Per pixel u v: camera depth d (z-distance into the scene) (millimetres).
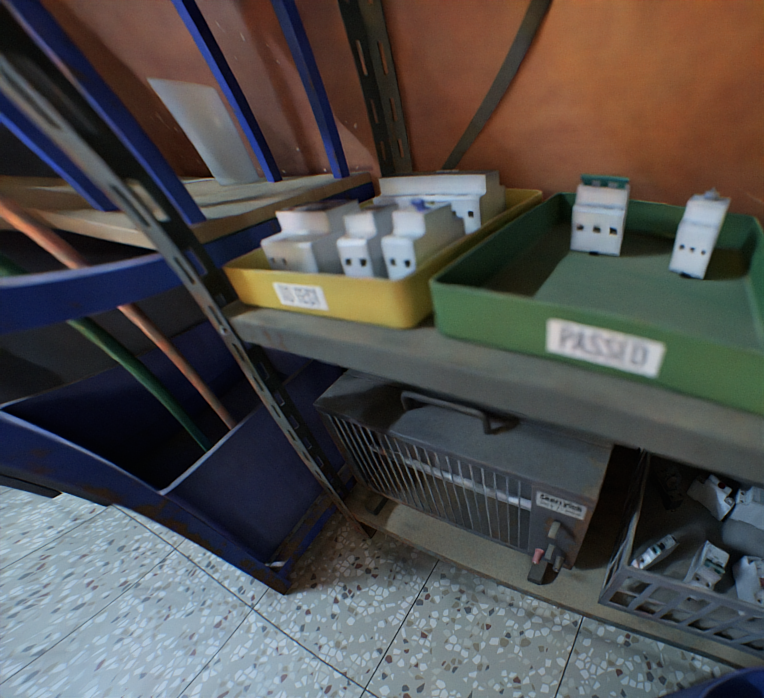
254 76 506
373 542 712
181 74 560
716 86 323
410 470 659
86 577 667
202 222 356
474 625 593
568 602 514
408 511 637
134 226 350
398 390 500
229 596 626
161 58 558
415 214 271
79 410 620
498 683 524
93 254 669
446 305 234
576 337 211
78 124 636
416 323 272
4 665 577
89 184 391
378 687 521
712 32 306
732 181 365
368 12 389
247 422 505
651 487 641
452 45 381
